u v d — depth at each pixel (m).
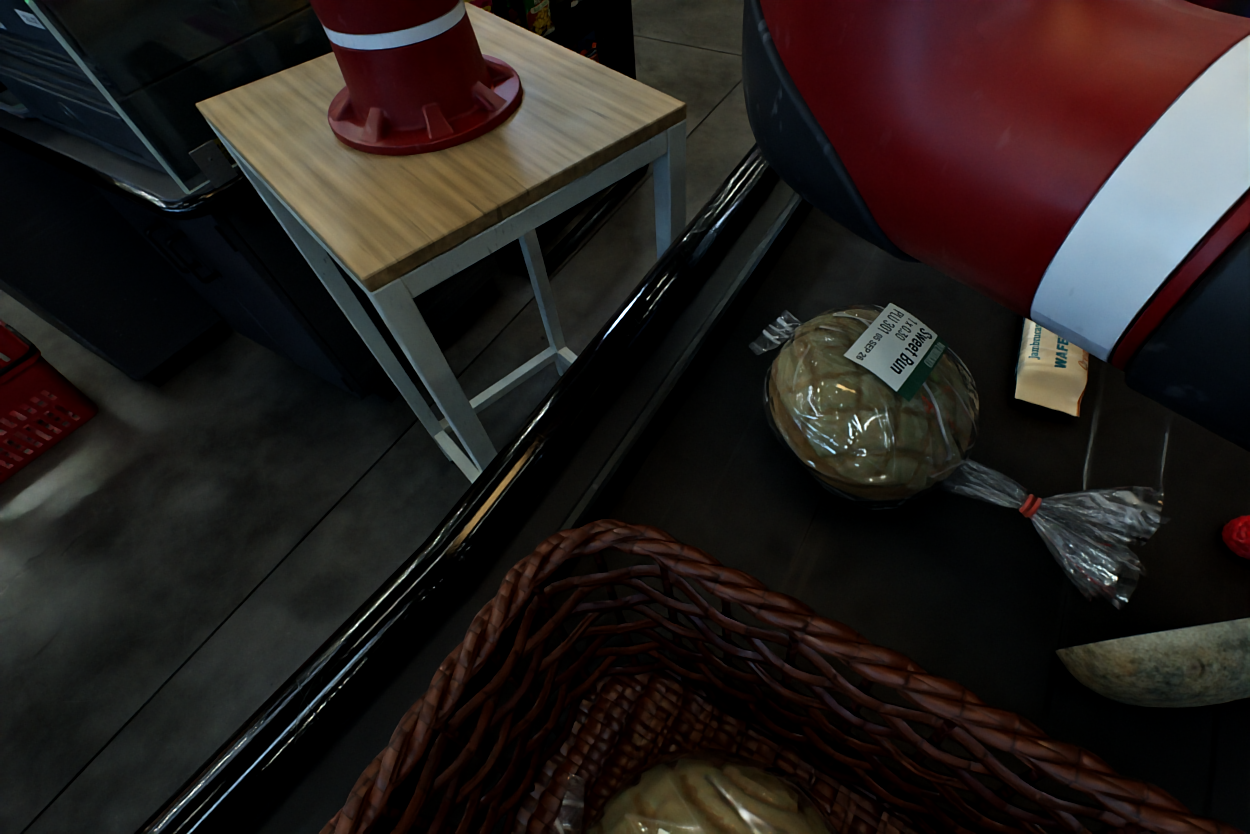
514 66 0.647
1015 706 0.233
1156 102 0.133
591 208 1.794
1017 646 0.246
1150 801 0.140
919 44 0.159
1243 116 0.124
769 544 0.279
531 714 0.203
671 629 0.210
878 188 0.189
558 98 0.598
